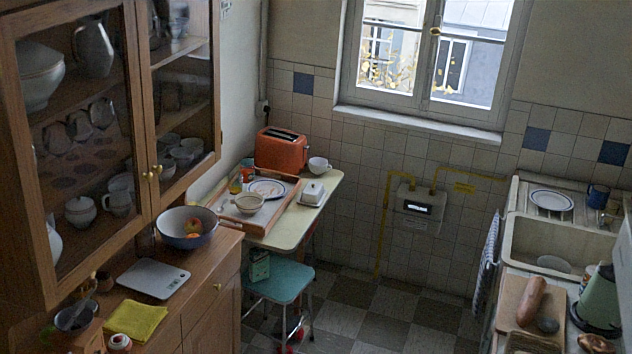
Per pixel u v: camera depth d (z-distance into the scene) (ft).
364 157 11.077
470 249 11.170
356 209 11.632
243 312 10.935
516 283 7.337
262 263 9.267
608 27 8.814
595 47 8.989
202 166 7.265
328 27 10.250
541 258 8.654
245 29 9.772
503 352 6.394
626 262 3.689
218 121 7.416
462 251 11.246
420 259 11.637
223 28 9.035
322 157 11.380
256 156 10.486
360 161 11.146
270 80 11.039
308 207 9.554
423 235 11.381
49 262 4.964
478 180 10.517
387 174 10.764
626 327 3.379
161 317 6.584
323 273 12.076
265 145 10.287
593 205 9.142
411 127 10.446
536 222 8.747
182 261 7.541
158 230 7.504
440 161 10.602
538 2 8.983
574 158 9.787
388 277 12.086
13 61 4.153
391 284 11.899
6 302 5.183
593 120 9.429
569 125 9.586
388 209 11.390
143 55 5.607
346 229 11.915
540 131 9.782
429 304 11.439
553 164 9.947
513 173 10.247
